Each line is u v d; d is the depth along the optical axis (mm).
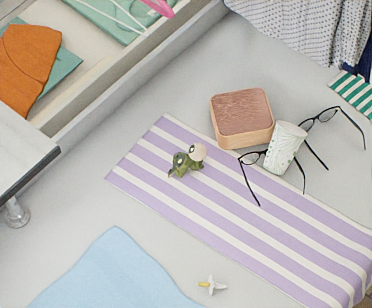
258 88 1993
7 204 1856
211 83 2083
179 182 1939
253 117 1947
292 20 1751
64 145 1982
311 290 1772
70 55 2142
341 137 1967
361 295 1836
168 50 2085
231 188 1919
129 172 1964
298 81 2063
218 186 1924
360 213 1859
